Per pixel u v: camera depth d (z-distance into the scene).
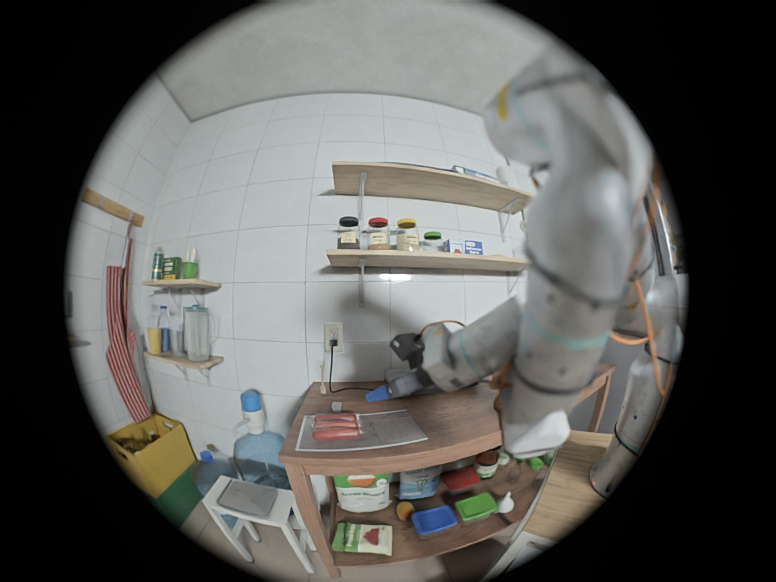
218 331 0.767
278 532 0.476
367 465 0.330
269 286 0.816
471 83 0.787
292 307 0.821
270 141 0.867
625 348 0.467
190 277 0.666
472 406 0.526
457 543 0.339
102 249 0.392
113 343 0.421
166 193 0.763
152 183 0.666
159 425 0.600
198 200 0.795
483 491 0.605
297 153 0.878
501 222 0.971
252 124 0.863
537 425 0.161
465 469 0.735
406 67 0.742
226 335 0.772
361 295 0.847
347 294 0.852
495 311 0.285
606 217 0.070
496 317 0.274
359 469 0.354
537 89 0.069
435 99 0.986
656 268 0.316
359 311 0.852
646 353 0.137
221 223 0.806
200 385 0.724
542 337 0.141
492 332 0.268
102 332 0.389
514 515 0.389
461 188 0.798
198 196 0.796
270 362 0.789
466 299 0.911
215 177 0.815
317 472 0.342
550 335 0.132
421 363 0.389
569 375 0.124
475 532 0.371
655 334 0.118
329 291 0.844
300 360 0.806
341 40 0.541
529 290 0.154
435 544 0.357
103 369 0.352
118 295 0.493
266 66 0.614
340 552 0.334
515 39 0.364
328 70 0.747
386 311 0.864
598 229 0.076
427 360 0.313
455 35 0.463
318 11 0.335
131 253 0.606
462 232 0.938
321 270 0.848
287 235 0.842
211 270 0.784
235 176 0.830
